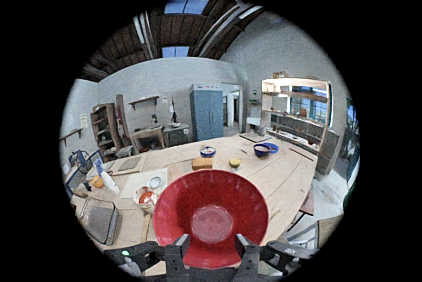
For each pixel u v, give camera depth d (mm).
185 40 1922
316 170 1029
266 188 350
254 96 2741
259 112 2770
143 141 2307
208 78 2328
